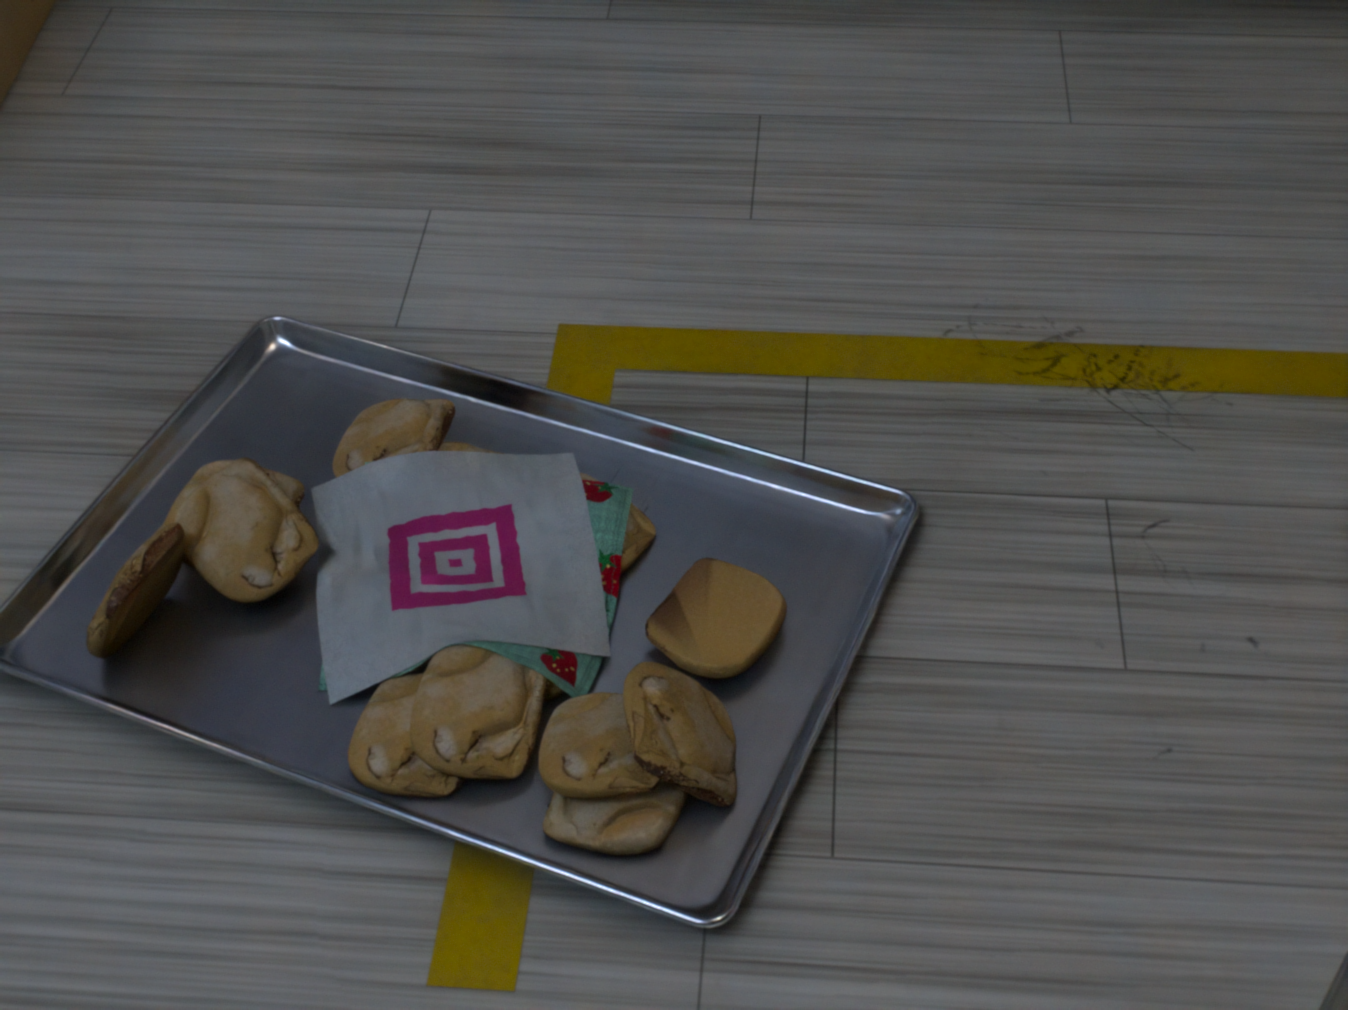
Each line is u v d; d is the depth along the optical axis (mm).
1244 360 1329
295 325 1355
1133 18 1665
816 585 1183
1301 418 1285
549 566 1178
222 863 1044
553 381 1330
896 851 1039
